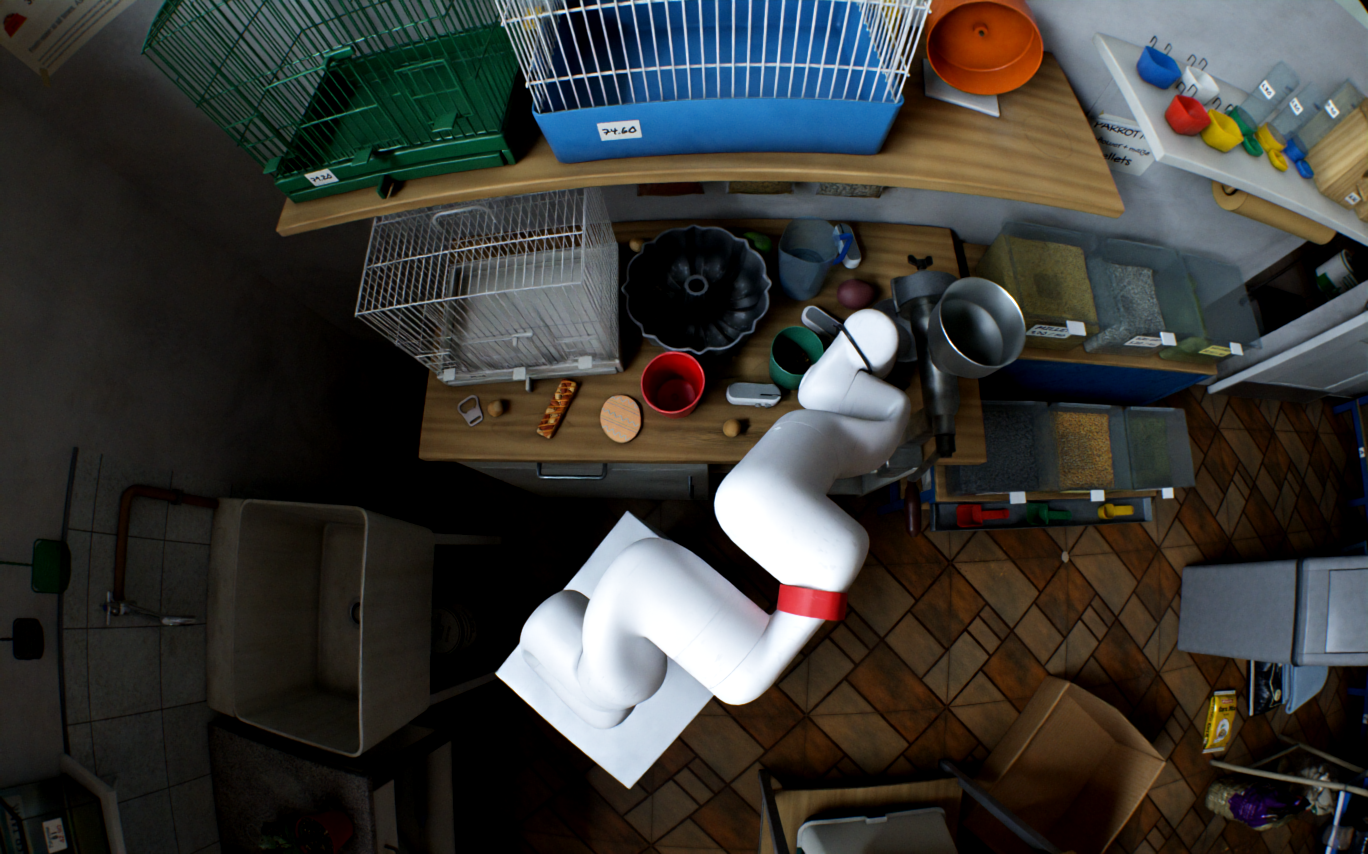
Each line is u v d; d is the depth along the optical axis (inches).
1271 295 59.84
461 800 65.81
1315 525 54.74
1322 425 57.77
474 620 68.89
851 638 65.08
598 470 47.27
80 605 26.64
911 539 66.71
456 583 72.51
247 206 36.26
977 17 16.63
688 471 46.42
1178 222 30.68
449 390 40.46
